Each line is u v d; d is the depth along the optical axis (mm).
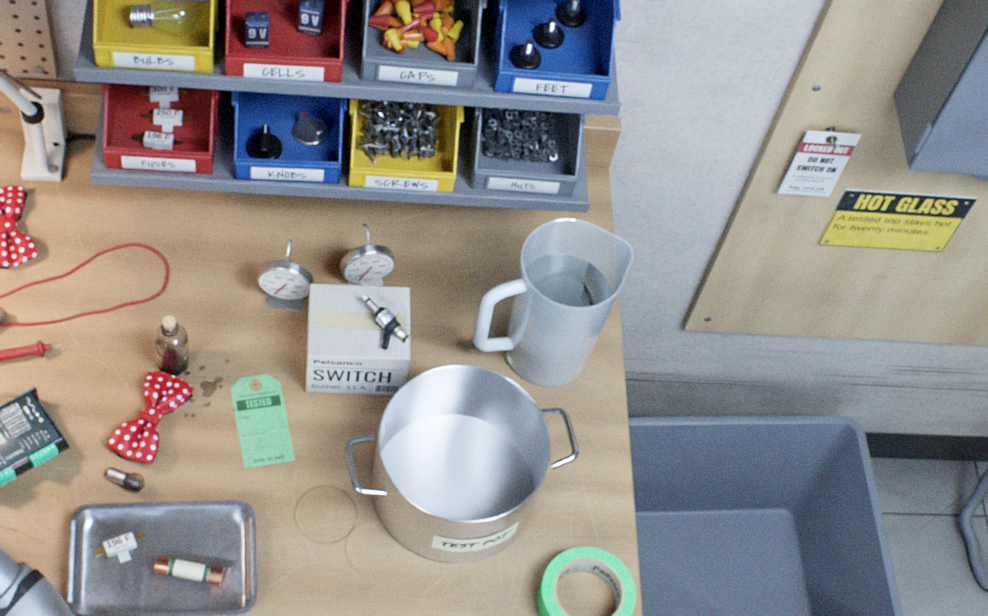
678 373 2702
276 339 1922
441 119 1943
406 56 1740
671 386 2742
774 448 2730
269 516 1800
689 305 2511
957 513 2969
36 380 1846
